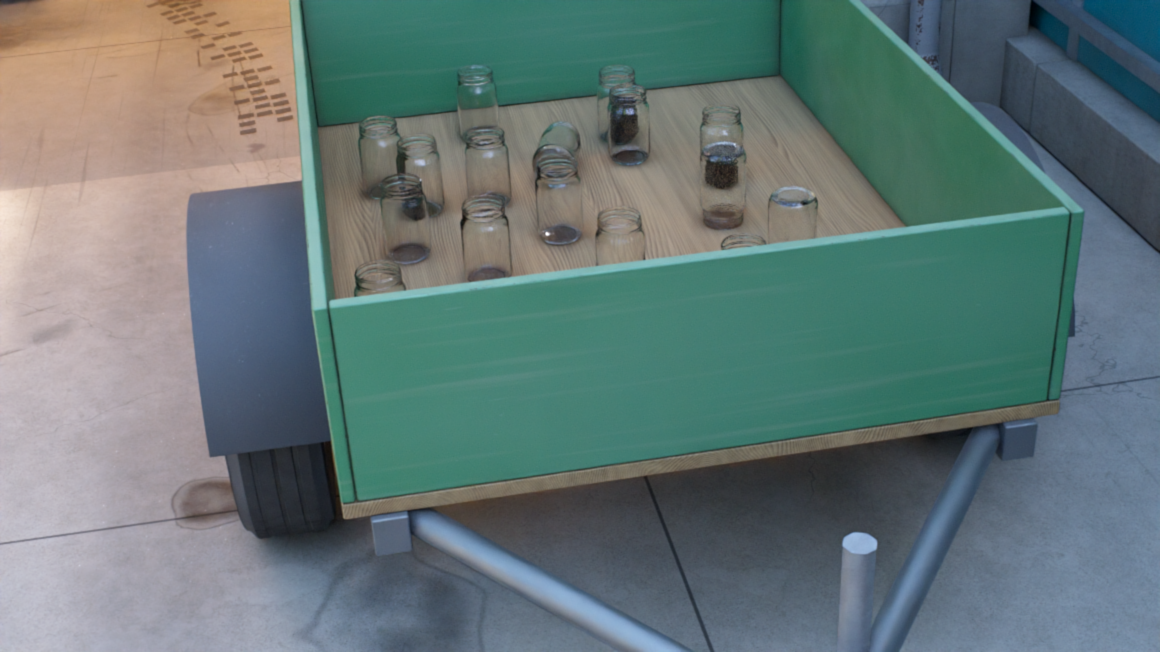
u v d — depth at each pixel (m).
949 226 1.995
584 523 2.712
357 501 2.036
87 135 4.313
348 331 1.904
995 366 2.116
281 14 5.126
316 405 2.353
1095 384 3.019
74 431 3.030
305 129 2.360
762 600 2.518
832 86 2.921
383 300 1.895
